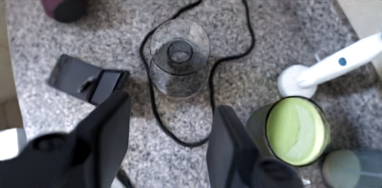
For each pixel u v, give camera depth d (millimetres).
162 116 333
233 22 376
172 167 317
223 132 76
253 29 376
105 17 364
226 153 69
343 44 305
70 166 50
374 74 279
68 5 307
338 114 351
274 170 56
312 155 248
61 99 328
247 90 350
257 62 362
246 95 348
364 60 205
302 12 364
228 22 376
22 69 335
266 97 350
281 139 250
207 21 374
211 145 95
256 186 51
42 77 334
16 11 358
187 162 320
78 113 326
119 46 354
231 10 382
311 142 252
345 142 341
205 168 319
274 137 250
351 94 324
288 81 337
